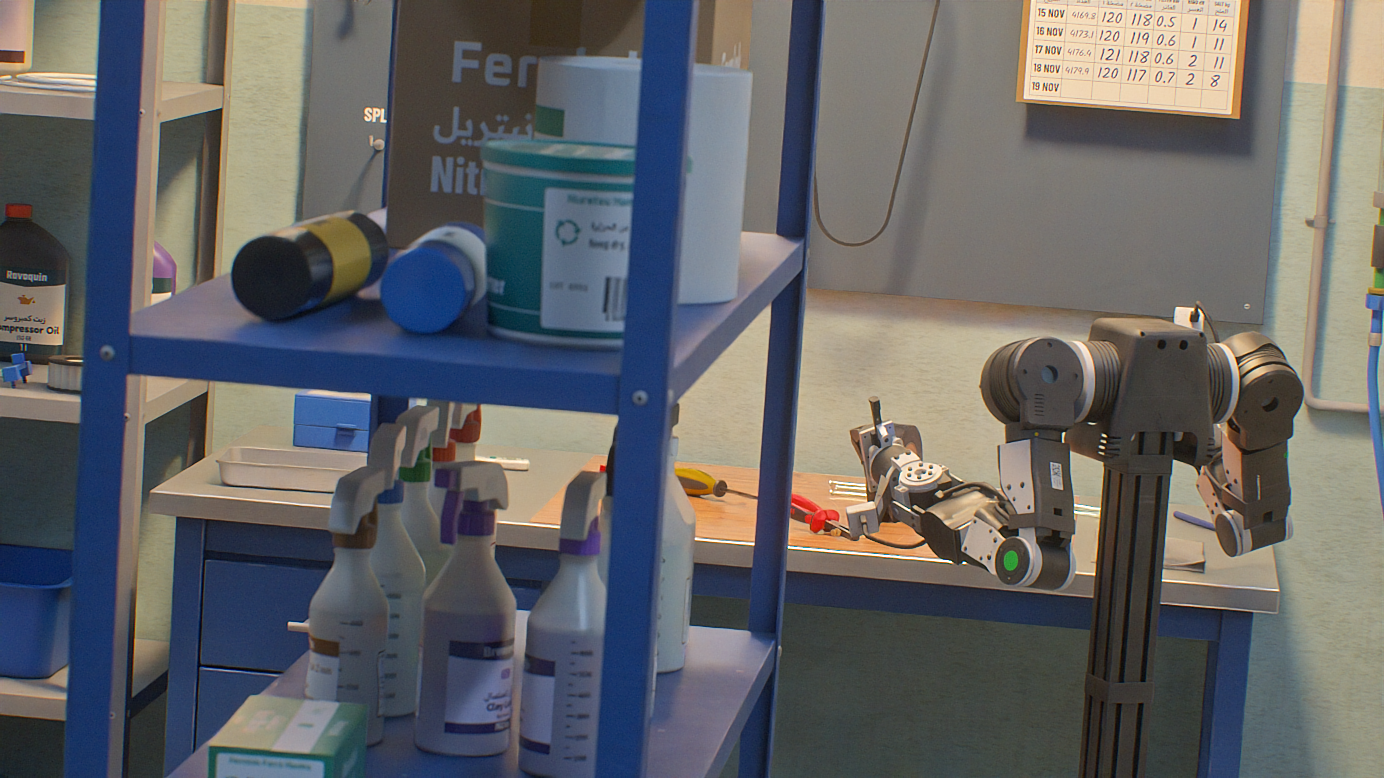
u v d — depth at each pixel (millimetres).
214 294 3295
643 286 2958
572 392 2978
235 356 3006
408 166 3739
